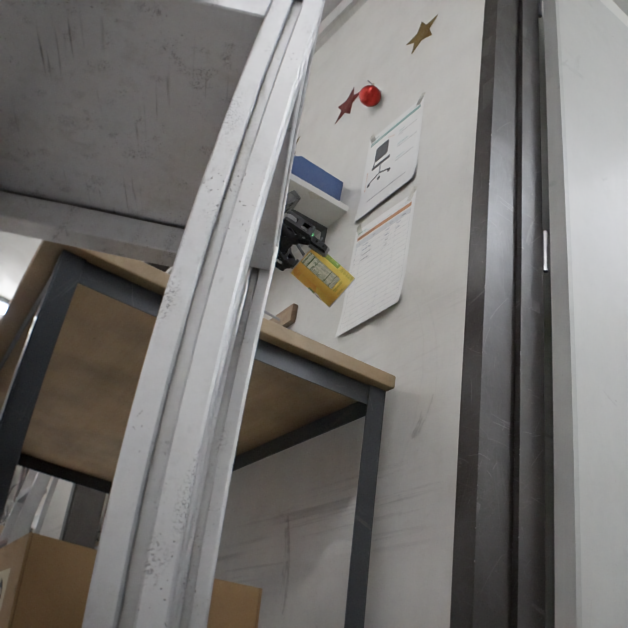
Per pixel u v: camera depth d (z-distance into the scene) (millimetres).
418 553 1000
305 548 1222
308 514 1258
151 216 775
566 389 1123
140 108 628
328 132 2009
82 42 554
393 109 1722
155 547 305
